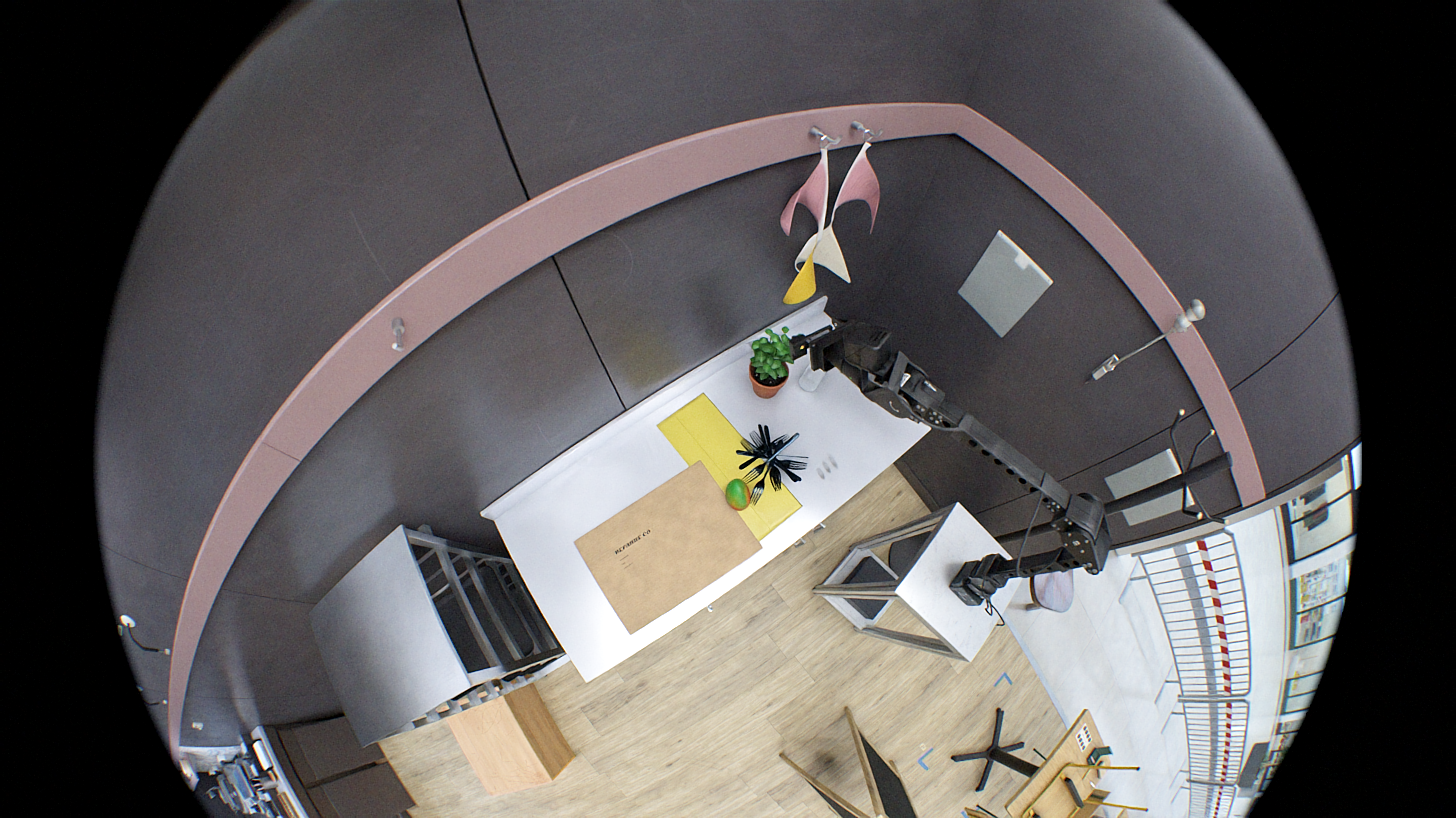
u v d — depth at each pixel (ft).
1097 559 1.462
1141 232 1.487
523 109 0.973
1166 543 4.765
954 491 5.883
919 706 5.603
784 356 3.203
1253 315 0.732
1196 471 1.407
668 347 3.112
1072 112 1.323
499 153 1.081
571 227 1.591
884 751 5.335
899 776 4.664
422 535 2.561
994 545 3.241
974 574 2.824
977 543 3.251
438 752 4.933
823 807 4.978
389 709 1.825
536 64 0.824
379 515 2.184
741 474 3.568
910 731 5.444
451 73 0.646
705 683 5.808
